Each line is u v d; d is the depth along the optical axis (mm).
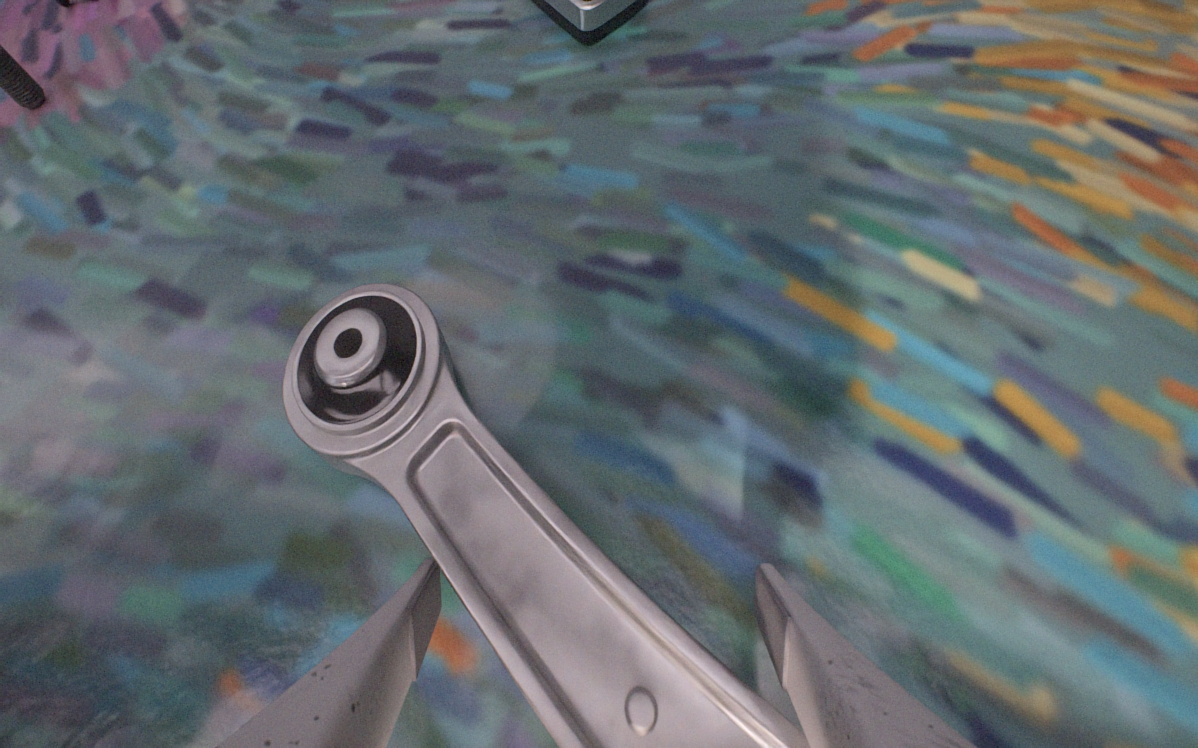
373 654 106
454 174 228
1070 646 139
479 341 191
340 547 163
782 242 201
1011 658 139
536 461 171
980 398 170
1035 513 154
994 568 148
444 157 233
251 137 247
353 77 261
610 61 253
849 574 150
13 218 234
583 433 174
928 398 171
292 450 178
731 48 251
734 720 118
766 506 160
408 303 168
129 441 184
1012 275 188
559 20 264
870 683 95
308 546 164
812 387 175
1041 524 153
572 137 233
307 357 157
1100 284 184
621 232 208
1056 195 202
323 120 249
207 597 159
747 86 239
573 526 135
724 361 181
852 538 154
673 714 119
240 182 235
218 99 261
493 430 176
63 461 182
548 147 231
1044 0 251
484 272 204
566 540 134
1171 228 192
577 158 227
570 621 129
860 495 159
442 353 161
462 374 186
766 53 248
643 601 126
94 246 224
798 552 154
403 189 226
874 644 143
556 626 129
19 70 256
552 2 260
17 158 252
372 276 207
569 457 171
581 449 171
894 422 168
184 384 192
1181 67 226
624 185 219
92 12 302
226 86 265
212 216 227
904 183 209
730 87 240
